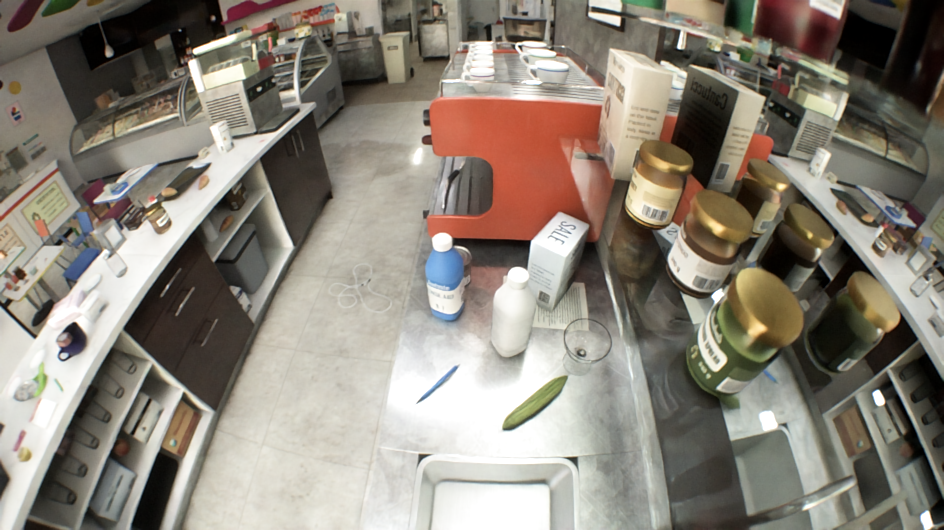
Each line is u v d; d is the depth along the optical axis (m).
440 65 6.836
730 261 0.298
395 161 3.439
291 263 2.399
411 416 0.696
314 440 1.466
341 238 2.576
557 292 0.830
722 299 0.267
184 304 1.275
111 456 0.927
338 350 1.856
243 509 1.168
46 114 3.307
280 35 5.664
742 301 0.210
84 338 0.751
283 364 1.784
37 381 0.618
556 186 0.867
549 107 0.722
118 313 0.884
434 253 0.758
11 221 2.107
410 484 0.586
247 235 1.889
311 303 2.114
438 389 0.742
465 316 0.888
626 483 0.547
